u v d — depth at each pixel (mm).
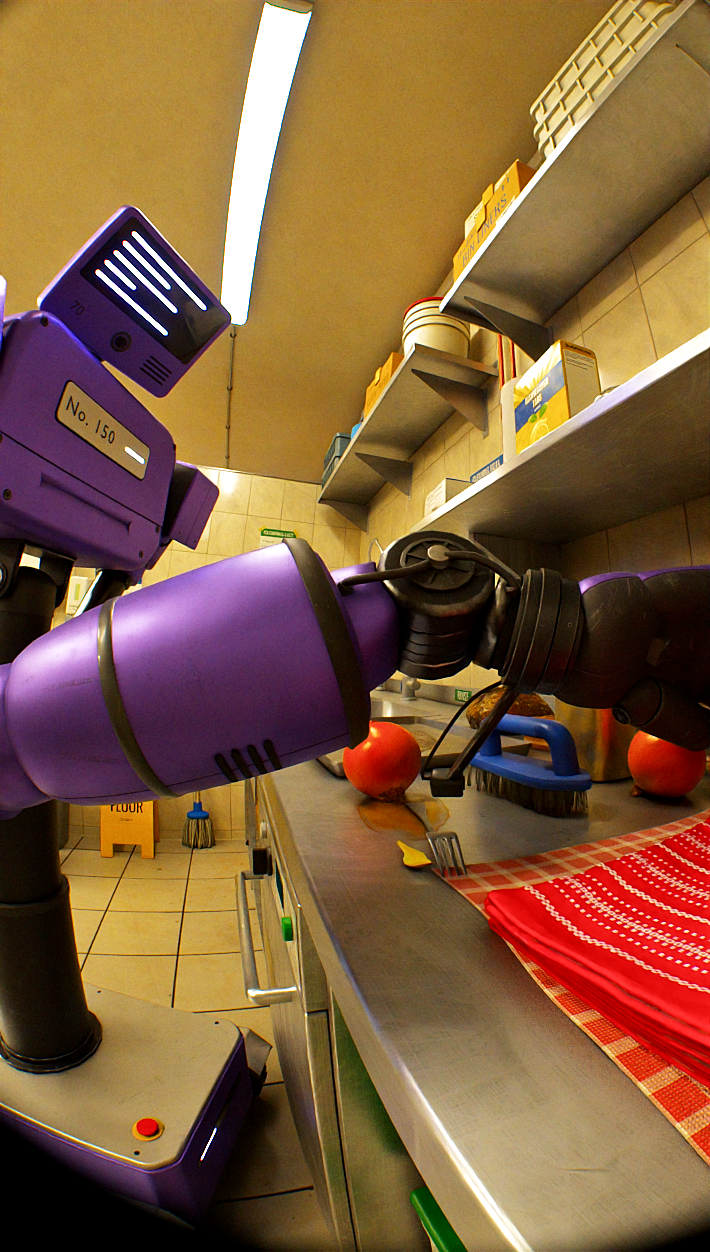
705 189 709
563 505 785
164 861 1669
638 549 849
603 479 667
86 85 835
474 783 482
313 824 334
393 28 870
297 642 223
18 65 670
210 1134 350
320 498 2633
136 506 775
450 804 405
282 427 3314
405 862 267
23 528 503
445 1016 125
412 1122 83
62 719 176
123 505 733
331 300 2059
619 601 288
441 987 143
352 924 190
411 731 844
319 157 1302
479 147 1289
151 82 902
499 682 327
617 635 283
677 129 613
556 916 177
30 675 183
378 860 273
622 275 934
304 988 298
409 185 1448
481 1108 81
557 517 852
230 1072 475
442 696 1497
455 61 980
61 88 810
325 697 227
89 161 1112
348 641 233
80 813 1739
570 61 662
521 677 288
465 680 1407
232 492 2486
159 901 1327
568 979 136
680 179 719
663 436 527
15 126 866
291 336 2308
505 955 166
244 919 502
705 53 459
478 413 1468
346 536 2752
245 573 242
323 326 2246
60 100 849
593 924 170
